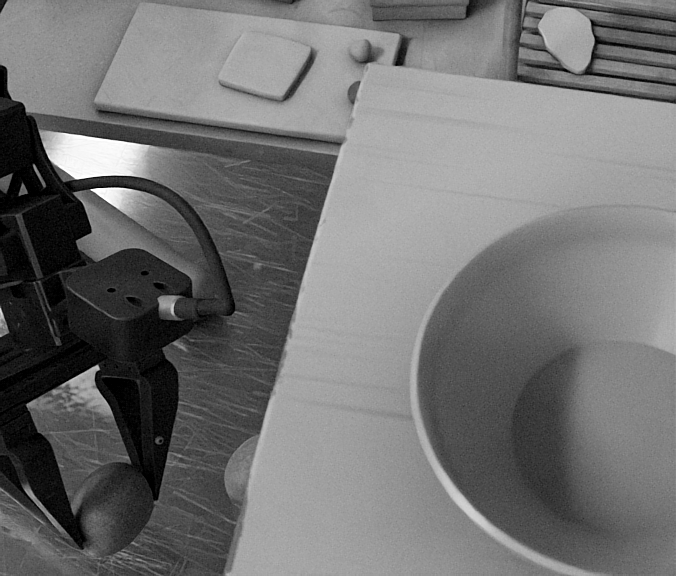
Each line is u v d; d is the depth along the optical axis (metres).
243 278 0.980
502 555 0.314
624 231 0.345
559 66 1.164
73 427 0.887
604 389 0.340
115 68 1.144
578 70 1.150
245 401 0.915
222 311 0.555
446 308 0.321
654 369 0.345
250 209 1.020
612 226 0.344
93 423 0.891
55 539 0.834
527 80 1.151
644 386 0.342
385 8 1.213
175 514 0.855
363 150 0.389
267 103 1.134
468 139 0.395
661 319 0.349
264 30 1.188
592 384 0.341
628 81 1.155
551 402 0.336
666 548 0.305
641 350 0.348
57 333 0.616
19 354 0.626
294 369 0.341
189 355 0.934
